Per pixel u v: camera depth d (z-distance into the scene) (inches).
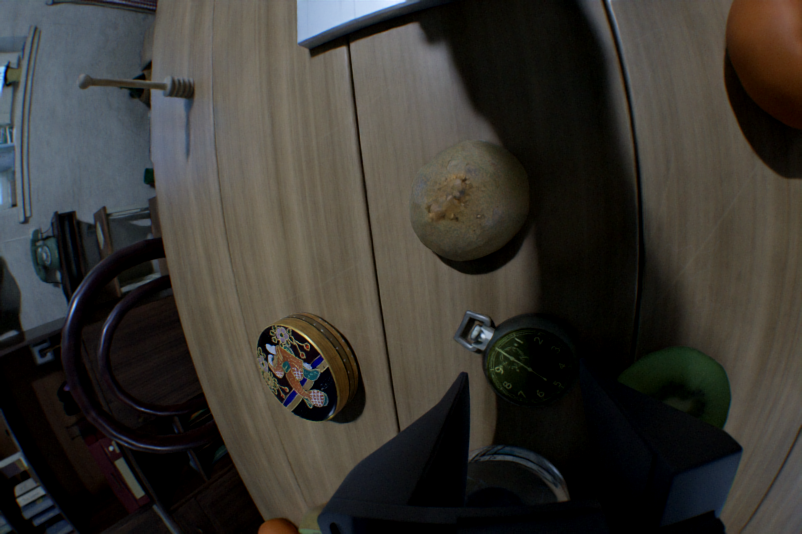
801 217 3.07
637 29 3.94
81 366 12.38
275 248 8.92
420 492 2.63
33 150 35.01
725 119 3.59
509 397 6.29
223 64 8.48
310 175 7.80
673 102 4.04
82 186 46.22
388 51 6.17
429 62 5.87
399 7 5.41
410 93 6.22
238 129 8.67
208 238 10.46
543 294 5.98
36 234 35.31
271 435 11.71
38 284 38.13
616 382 3.57
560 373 5.70
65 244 43.60
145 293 16.02
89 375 35.21
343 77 6.79
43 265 37.31
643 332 5.18
